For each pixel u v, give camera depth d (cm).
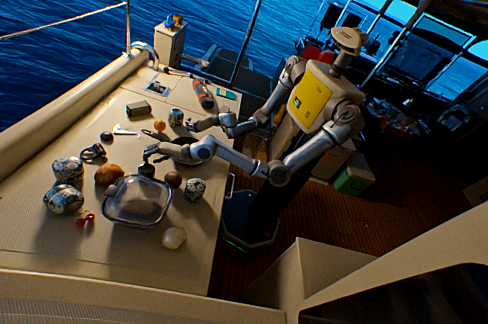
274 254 202.1
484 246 30.0
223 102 166.7
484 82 505.5
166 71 165.0
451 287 31.4
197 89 155.7
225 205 188.6
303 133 140.6
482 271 29.1
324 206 269.8
